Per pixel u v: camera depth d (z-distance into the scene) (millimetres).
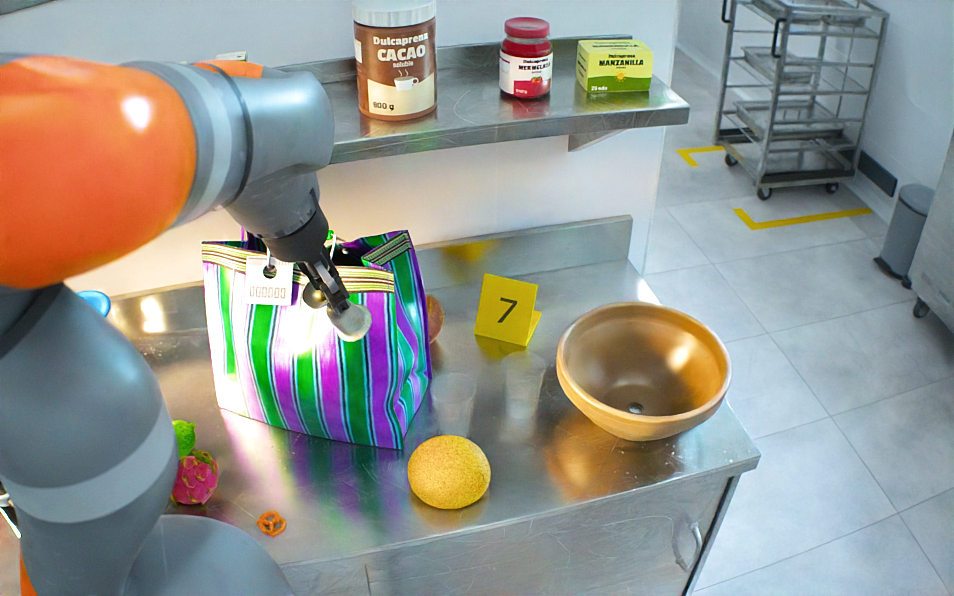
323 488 1217
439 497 1158
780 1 2913
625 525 1339
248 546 638
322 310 1150
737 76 4526
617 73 1240
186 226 1405
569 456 1265
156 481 490
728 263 3157
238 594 589
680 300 2970
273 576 636
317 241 881
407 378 1271
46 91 328
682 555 1475
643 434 1171
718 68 4719
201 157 520
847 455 2338
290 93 673
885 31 3016
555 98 1234
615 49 1229
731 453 1257
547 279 1629
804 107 3565
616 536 1354
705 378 1293
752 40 4271
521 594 1398
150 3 1135
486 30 1320
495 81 1287
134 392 466
